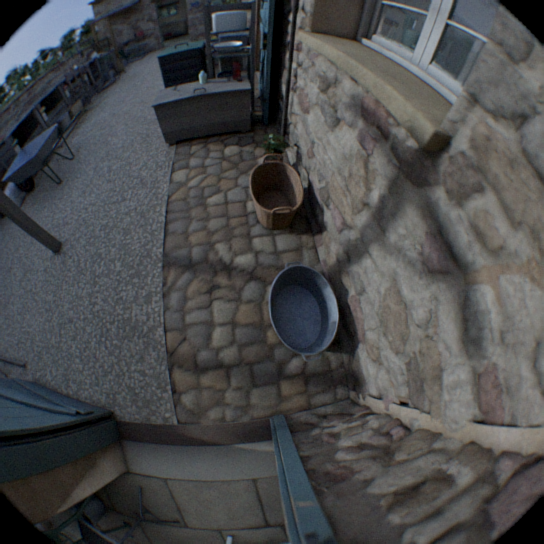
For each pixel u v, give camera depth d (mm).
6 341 926
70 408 699
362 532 159
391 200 627
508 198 225
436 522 98
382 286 770
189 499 767
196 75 1456
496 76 125
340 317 1228
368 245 805
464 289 401
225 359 1142
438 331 495
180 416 997
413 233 556
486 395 278
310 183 1362
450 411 372
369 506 237
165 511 687
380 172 636
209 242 1404
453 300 425
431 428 441
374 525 170
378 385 809
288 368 1148
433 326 525
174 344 1154
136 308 1208
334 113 850
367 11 512
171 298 1248
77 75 1881
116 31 2559
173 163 1674
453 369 403
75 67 1812
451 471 225
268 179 1473
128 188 1552
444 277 456
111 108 2226
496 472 122
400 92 382
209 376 1101
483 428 248
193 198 1524
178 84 1493
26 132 1434
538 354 160
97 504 527
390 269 713
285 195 1550
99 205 1488
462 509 91
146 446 889
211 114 1556
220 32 1072
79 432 580
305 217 1509
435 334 513
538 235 174
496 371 270
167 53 1145
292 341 1183
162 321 1196
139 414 968
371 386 891
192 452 914
